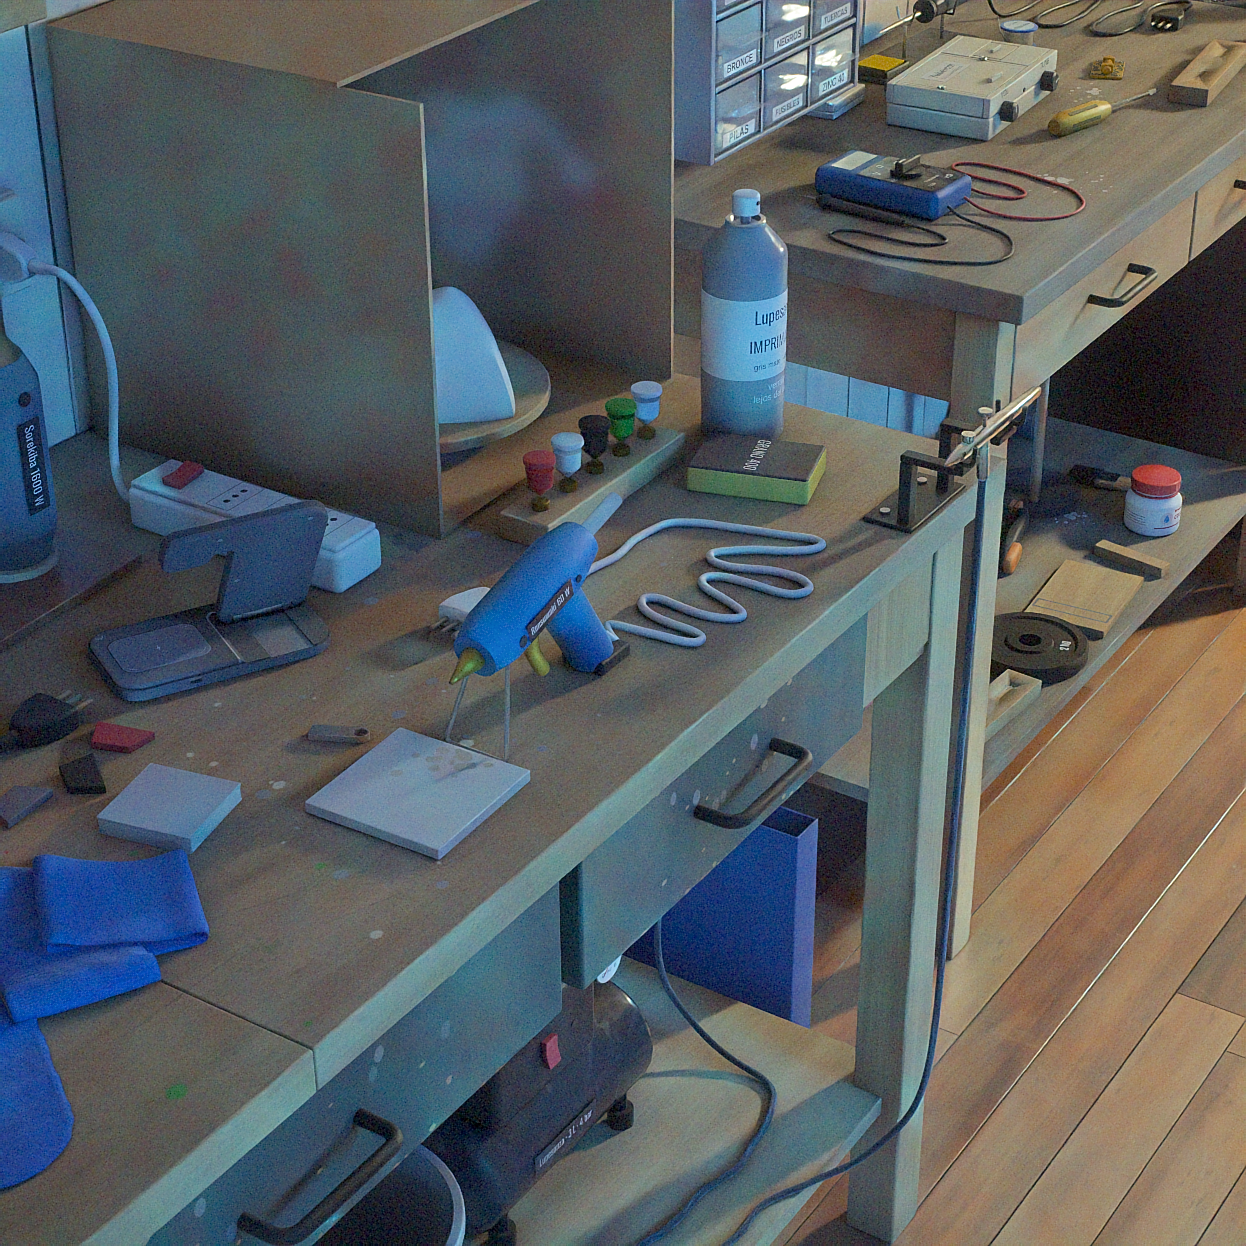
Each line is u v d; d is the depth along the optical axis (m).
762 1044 2.309
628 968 2.409
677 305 2.534
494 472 1.921
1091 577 3.044
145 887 1.446
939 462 1.806
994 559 2.474
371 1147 1.433
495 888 1.456
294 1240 1.324
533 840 1.498
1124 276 2.563
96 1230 1.213
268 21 1.828
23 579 1.768
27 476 1.731
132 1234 1.235
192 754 1.583
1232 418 3.425
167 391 1.924
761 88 2.476
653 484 1.910
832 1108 2.231
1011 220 2.450
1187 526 3.180
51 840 1.502
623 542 1.828
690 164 2.597
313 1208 1.341
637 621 1.727
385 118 1.690
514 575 1.571
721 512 1.868
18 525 1.745
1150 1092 2.503
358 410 1.822
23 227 1.837
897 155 2.617
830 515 1.863
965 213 2.467
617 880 1.603
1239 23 3.027
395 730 1.607
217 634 1.691
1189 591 3.398
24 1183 1.242
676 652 1.690
